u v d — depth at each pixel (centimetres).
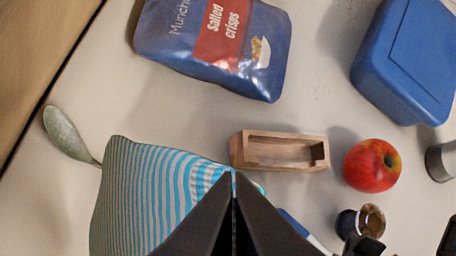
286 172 56.3
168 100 53.0
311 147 57.0
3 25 16.6
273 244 8.8
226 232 10.4
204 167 14.3
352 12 68.9
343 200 58.4
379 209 52.5
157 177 18.7
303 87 61.0
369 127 63.5
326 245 55.6
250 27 55.7
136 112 51.2
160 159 18.8
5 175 43.7
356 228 52.0
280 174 55.9
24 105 40.6
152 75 53.2
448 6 80.3
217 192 11.1
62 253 43.8
